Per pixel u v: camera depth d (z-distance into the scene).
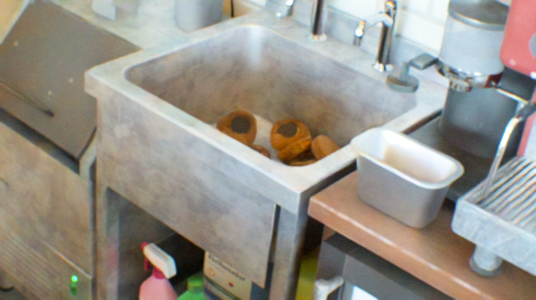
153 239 2.223
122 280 2.195
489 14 1.403
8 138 2.134
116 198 1.941
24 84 2.091
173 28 2.105
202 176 1.651
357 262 1.451
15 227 2.264
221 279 2.228
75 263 2.118
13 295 2.508
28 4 2.189
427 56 1.482
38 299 2.316
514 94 1.433
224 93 2.080
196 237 1.725
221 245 1.682
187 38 1.948
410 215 1.413
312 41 1.998
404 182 1.391
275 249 1.659
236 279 2.188
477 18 1.382
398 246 1.386
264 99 2.106
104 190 1.913
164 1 2.239
